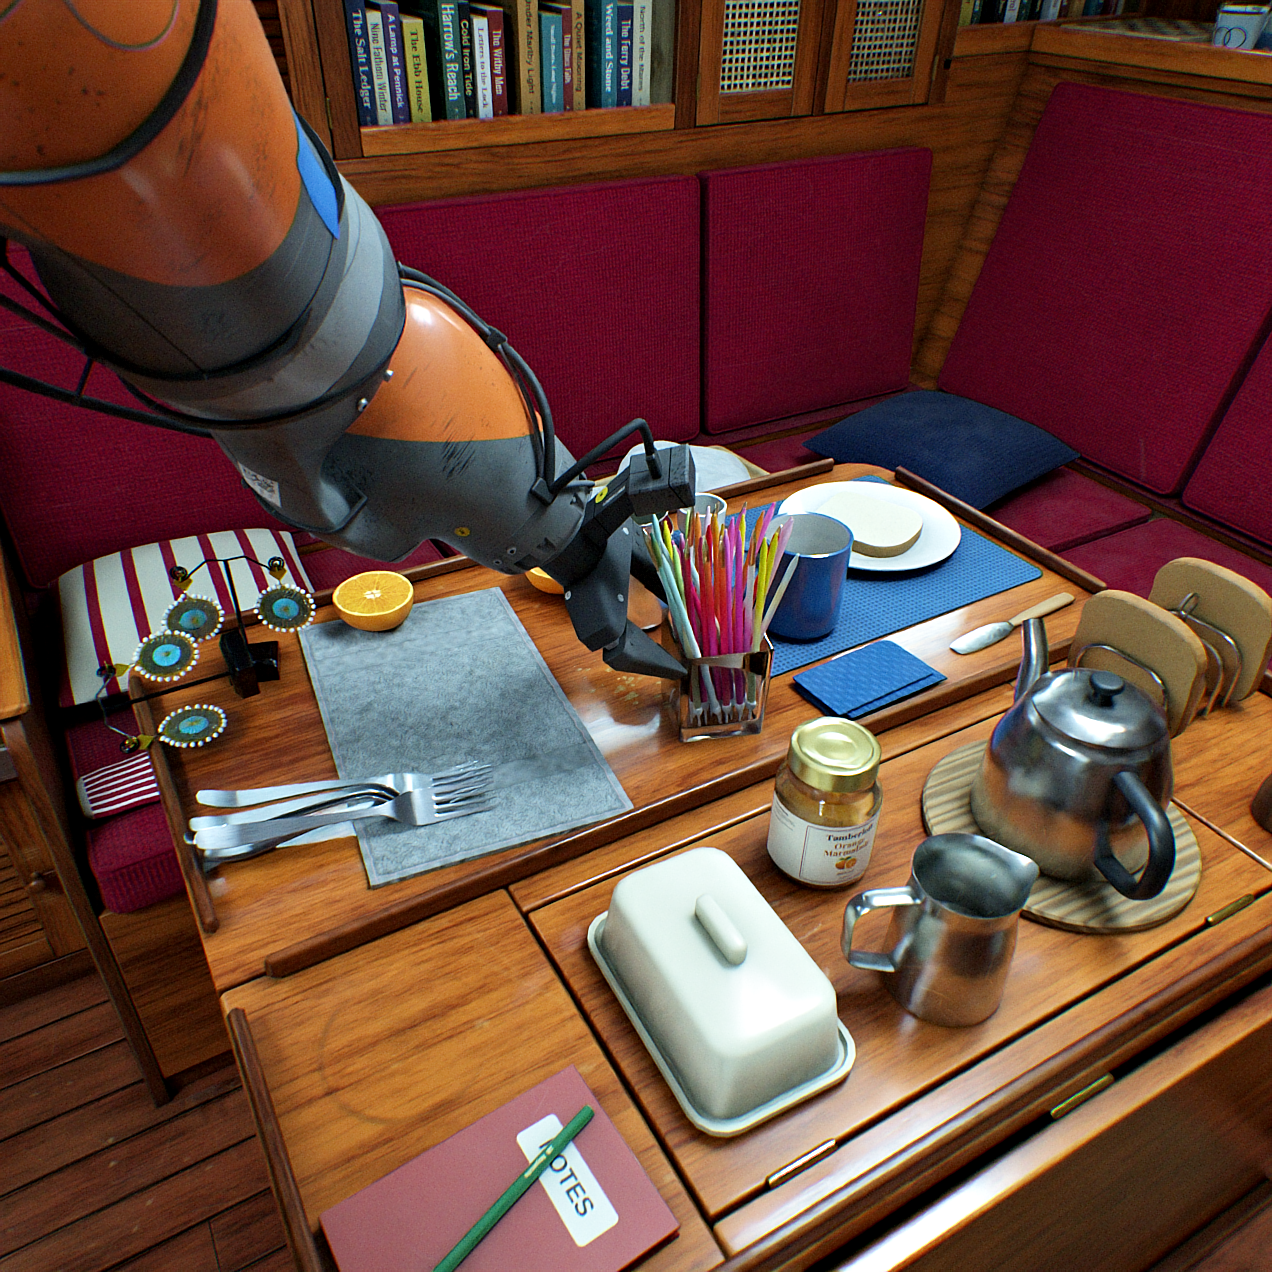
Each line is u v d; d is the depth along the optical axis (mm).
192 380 440
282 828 720
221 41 307
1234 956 661
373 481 631
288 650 940
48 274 405
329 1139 574
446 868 732
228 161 331
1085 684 710
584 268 1716
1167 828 637
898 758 833
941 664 936
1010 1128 596
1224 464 1726
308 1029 628
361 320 480
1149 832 638
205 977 1292
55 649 1439
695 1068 578
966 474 1703
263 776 806
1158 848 635
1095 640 861
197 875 704
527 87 1638
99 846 1149
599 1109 579
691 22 1679
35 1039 1447
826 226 1917
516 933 687
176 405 485
